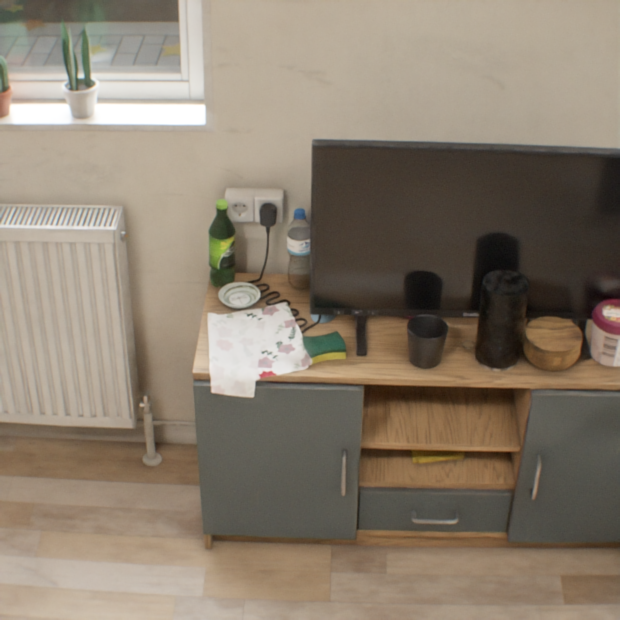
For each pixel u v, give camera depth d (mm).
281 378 2668
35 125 2775
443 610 2843
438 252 2649
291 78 2687
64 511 3095
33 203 2899
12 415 3122
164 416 3273
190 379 3195
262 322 2812
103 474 3209
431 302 2726
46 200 2893
